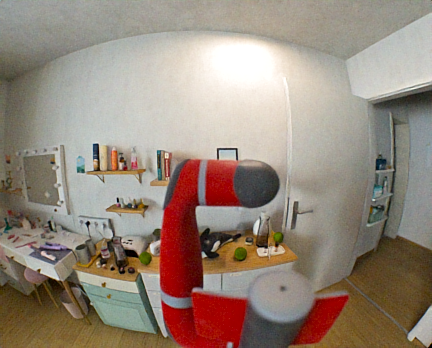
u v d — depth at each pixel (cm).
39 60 80.9
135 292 69.1
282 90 108.9
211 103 106.4
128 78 100.0
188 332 22.9
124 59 98.0
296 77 108.8
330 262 106.7
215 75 104.7
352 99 94.6
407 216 128.5
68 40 75.5
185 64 102.4
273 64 106.6
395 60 57.1
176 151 107.6
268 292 13.5
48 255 62.6
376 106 117.8
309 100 92.0
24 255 55.5
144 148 105.8
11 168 94.5
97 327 69.8
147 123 104.4
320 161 96.2
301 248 101.5
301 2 59.7
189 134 107.2
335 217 101.8
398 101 121.2
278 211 116.9
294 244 100.5
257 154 111.7
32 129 94.7
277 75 107.6
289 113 93.1
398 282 71.4
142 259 68.2
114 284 67.8
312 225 100.3
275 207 116.4
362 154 99.4
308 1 57.1
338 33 77.2
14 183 96.2
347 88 113.0
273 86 108.2
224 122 108.2
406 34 38.4
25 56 66.0
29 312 50.0
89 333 61.4
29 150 92.1
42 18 43.1
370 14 45.5
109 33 85.4
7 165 93.4
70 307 68.1
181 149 107.7
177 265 26.6
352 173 99.8
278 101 109.5
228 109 107.6
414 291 49.4
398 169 148.6
